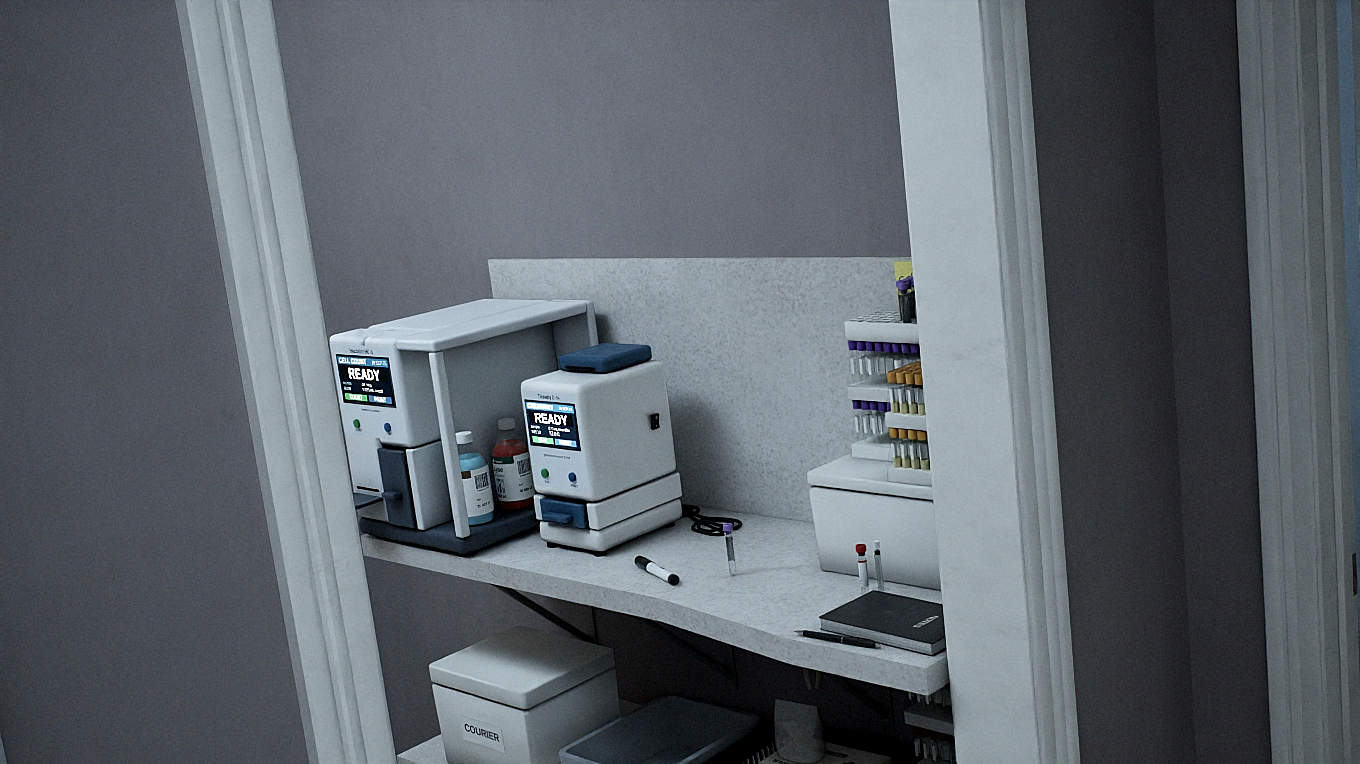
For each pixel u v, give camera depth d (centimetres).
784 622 220.2
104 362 101.8
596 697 283.9
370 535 290.7
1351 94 256.5
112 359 102.2
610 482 260.0
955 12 176.9
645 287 280.8
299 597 111.5
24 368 97.9
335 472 114.2
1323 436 204.2
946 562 195.3
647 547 262.8
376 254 337.9
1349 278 259.8
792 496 267.3
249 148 107.3
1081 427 196.3
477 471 271.8
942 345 188.4
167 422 105.2
